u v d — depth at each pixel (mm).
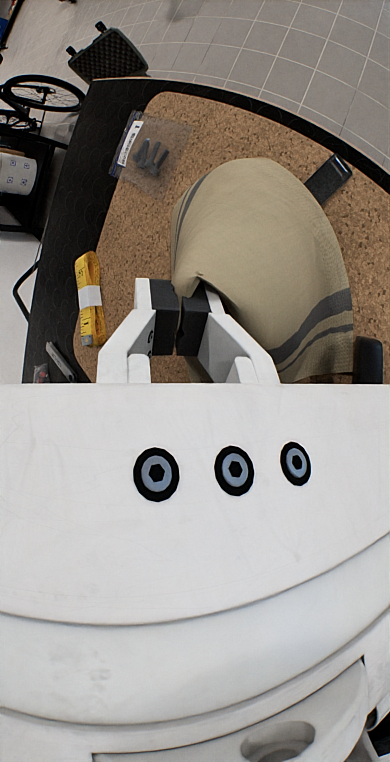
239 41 703
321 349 158
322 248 129
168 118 201
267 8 531
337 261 135
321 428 51
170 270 236
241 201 121
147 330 78
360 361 117
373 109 458
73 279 340
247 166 145
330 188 130
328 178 129
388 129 448
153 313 78
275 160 152
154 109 208
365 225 121
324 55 492
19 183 1591
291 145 140
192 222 142
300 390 57
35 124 1578
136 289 84
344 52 423
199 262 91
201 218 130
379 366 108
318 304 138
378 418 55
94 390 52
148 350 87
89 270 300
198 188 172
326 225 131
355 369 131
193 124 187
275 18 538
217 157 182
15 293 890
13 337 997
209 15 721
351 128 559
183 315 83
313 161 133
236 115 160
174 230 208
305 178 141
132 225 255
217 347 83
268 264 102
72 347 365
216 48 786
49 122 1780
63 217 338
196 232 119
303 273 119
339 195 128
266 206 118
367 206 116
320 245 128
